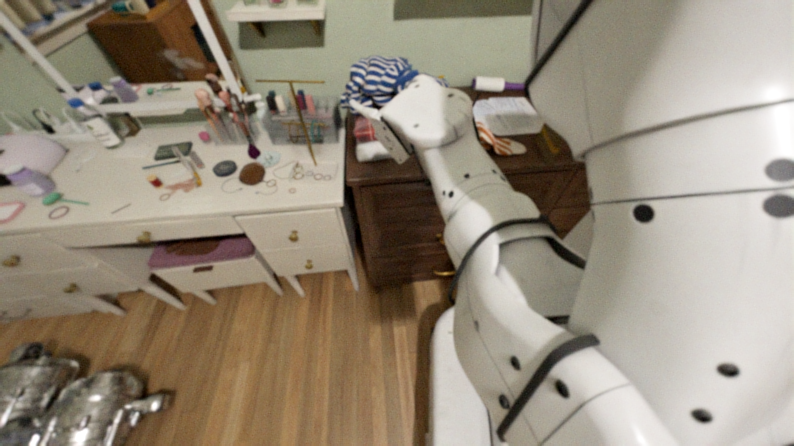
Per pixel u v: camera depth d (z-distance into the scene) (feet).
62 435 2.891
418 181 2.686
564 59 0.476
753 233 0.291
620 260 0.394
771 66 0.274
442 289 4.757
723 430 0.342
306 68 3.297
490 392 0.586
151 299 4.614
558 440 0.424
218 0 2.722
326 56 3.222
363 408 3.694
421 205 2.993
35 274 3.132
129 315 4.447
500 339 0.546
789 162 0.282
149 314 4.458
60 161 3.146
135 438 3.485
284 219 2.900
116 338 4.227
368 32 3.083
